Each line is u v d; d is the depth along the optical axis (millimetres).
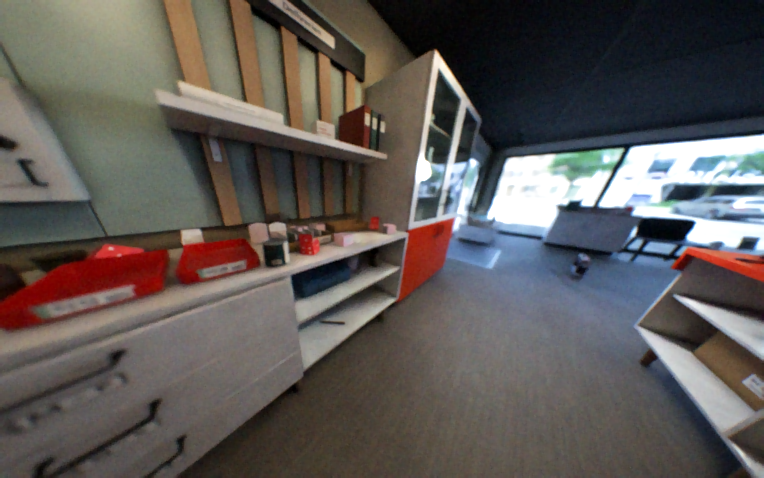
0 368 221
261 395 517
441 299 1428
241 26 550
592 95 1610
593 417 687
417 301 1394
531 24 955
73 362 250
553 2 844
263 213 779
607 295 1543
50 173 377
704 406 575
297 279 713
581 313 1297
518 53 1153
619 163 2632
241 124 466
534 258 2410
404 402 721
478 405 717
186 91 394
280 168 775
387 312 1259
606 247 2576
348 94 881
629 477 542
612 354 965
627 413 702
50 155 372
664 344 816
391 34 1012
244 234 768
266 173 721
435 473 541
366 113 751
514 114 2026
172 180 556
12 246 418
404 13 913
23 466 245
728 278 734
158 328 305
